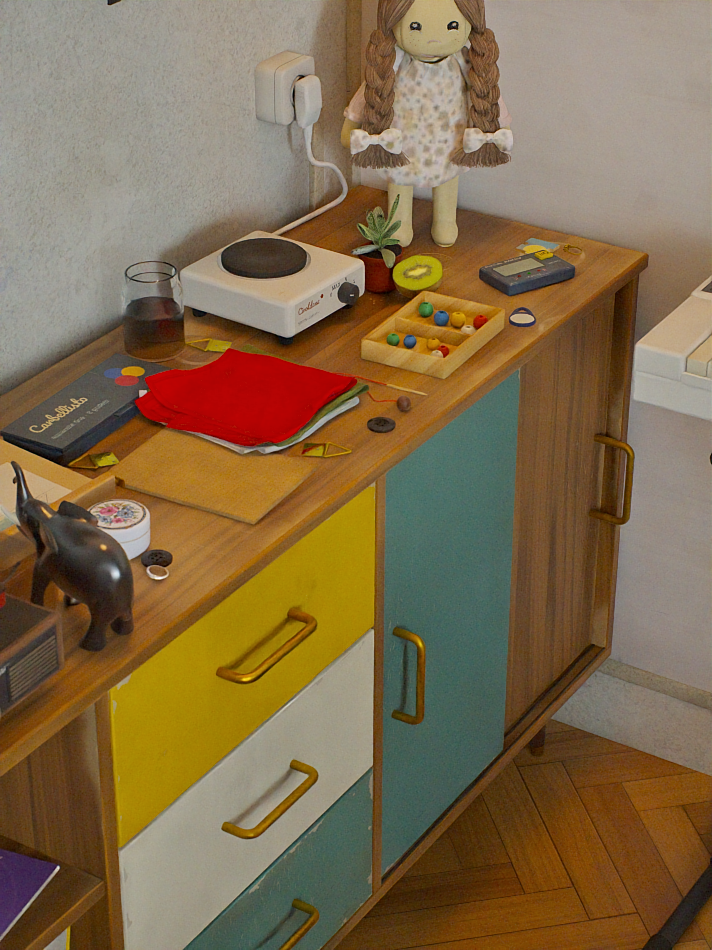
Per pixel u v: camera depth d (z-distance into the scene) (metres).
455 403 2.298
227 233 2.638
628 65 2.575
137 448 2.197
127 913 2.010
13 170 2.259
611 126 2.623
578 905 2.714
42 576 1.896
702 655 2.886
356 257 2.629
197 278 2.443
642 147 2.612
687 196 2.607
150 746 1.964
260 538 2.053
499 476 2.476
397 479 2.257
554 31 2.610
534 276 2.542
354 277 2.470
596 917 2.694
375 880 2.468
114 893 1.980
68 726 1.901
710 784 2.929
